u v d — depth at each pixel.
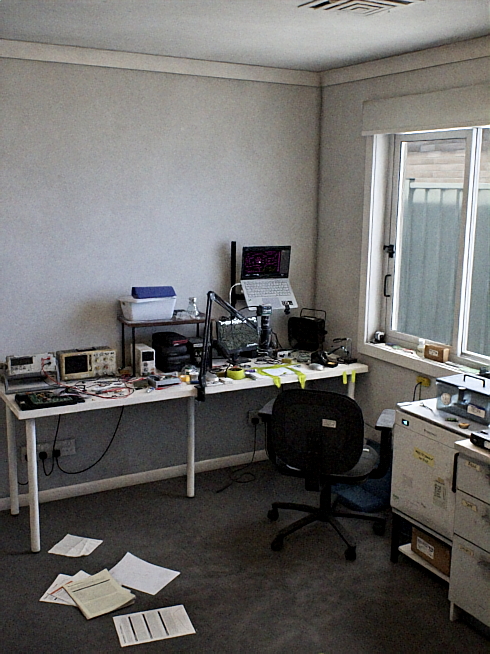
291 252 4.645
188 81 4.115
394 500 3.432
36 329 3.939
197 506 4.093
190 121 4.162
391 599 3.198
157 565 3.454
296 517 3.976
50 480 4.125
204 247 4.342
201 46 3.678
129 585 3.275
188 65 4.073
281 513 4.022
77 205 3.931
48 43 3.645
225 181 4.334
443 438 3.116
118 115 3.955
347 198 4.405
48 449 4.071
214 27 3.228
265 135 4.411
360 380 4.437
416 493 3.294
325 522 3.922
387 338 4.325
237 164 4.353
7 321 3.857
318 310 4.553
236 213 4.407
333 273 4.590
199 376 3.722
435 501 3.190
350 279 4.443
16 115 3.702
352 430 3.336
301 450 3.427
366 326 4.333
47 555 3.530
